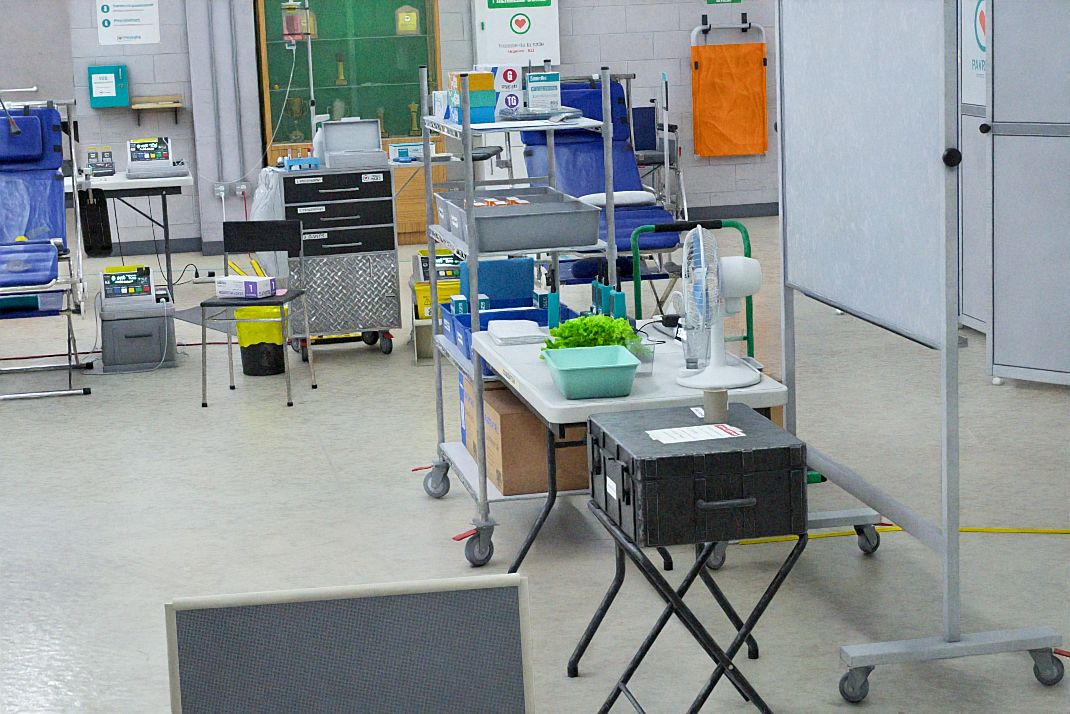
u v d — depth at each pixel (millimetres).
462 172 15158
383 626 3077
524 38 14898
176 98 14674
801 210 5970
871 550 6361
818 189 5807
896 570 6176
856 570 6193
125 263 14362
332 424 8634
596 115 10620
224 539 6852
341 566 6467
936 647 5034
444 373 9692
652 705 5102
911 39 5036
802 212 5962
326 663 3068
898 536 6549
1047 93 8510
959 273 10243
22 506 7425
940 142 4878
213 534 6922
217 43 14386
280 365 9851
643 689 5221
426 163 7077
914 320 5152
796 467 4484
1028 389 8766
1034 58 8529
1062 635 5511
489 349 5906
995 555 6292
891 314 5308
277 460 7999
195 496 7468
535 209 6567
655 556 6434
